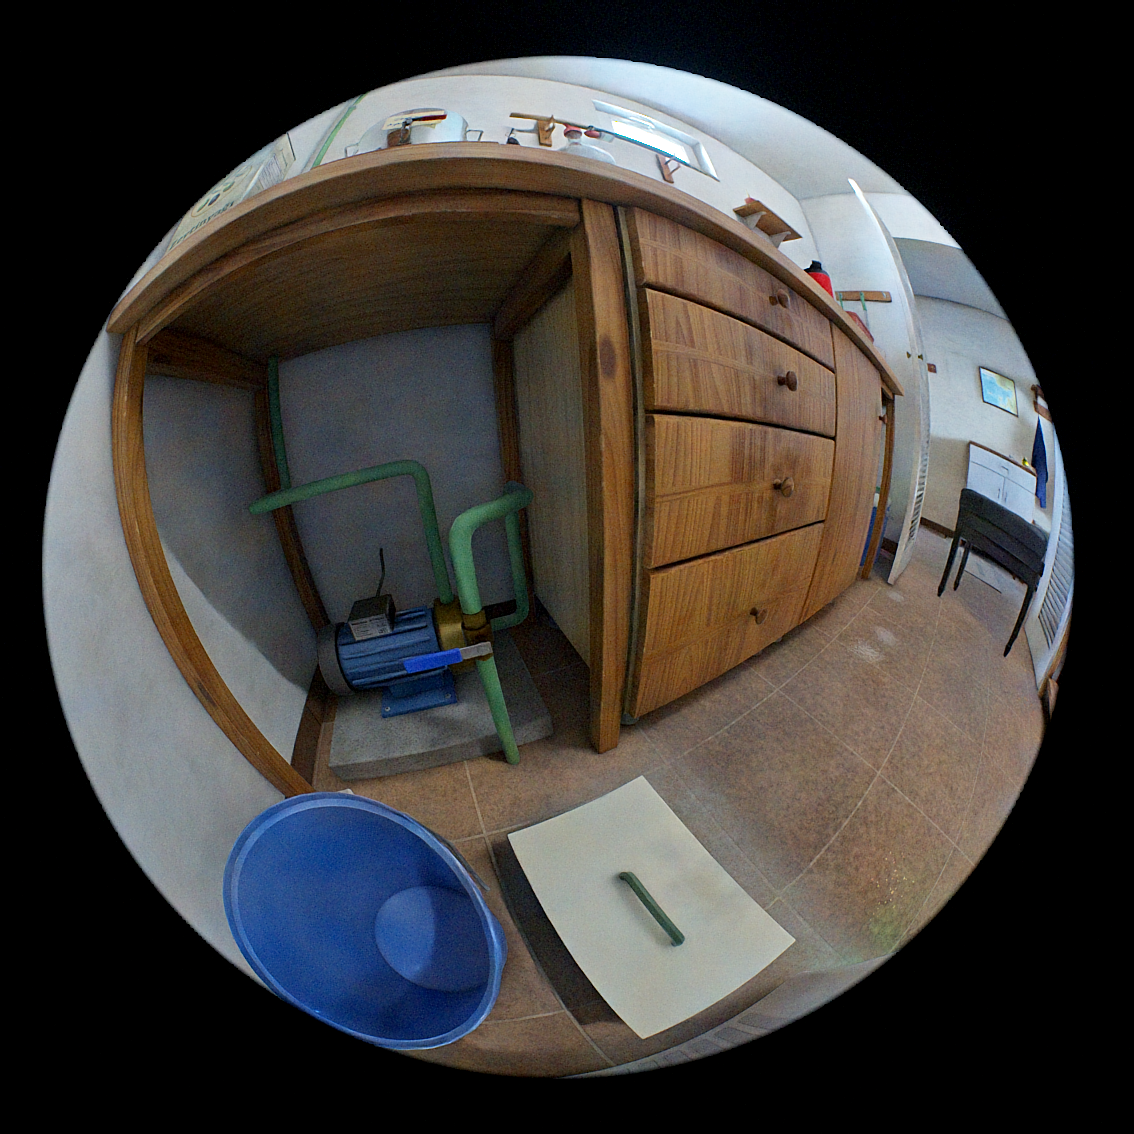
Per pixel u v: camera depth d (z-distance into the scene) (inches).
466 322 22.13
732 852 11.55
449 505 29.06
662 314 9.44
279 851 5.58
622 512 13.11
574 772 18.96
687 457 12.37
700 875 8.20
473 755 19.95
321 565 25.88
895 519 42.88
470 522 12.99
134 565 4.64
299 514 23.30
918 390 19.87
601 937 6.21
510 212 6.54
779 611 21.28
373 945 5.59
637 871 9.06
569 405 17.01
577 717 23.58
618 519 13.17
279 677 17.54
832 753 15.34
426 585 31.09
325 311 12.23
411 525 28.31
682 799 15.92
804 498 17.39
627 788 13.26
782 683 23.37
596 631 16.07
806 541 19.46
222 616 12.26
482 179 4.96
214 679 8.85
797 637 28.64
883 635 25.01
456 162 3.63
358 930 5.90
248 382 13.34
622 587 14.66
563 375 16.69
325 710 23.12
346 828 8.22
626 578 14.55
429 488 18.50
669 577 14.53
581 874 9.23
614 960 5.04
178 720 5.81
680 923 6.21
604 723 18.59
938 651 18.71
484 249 10.72
